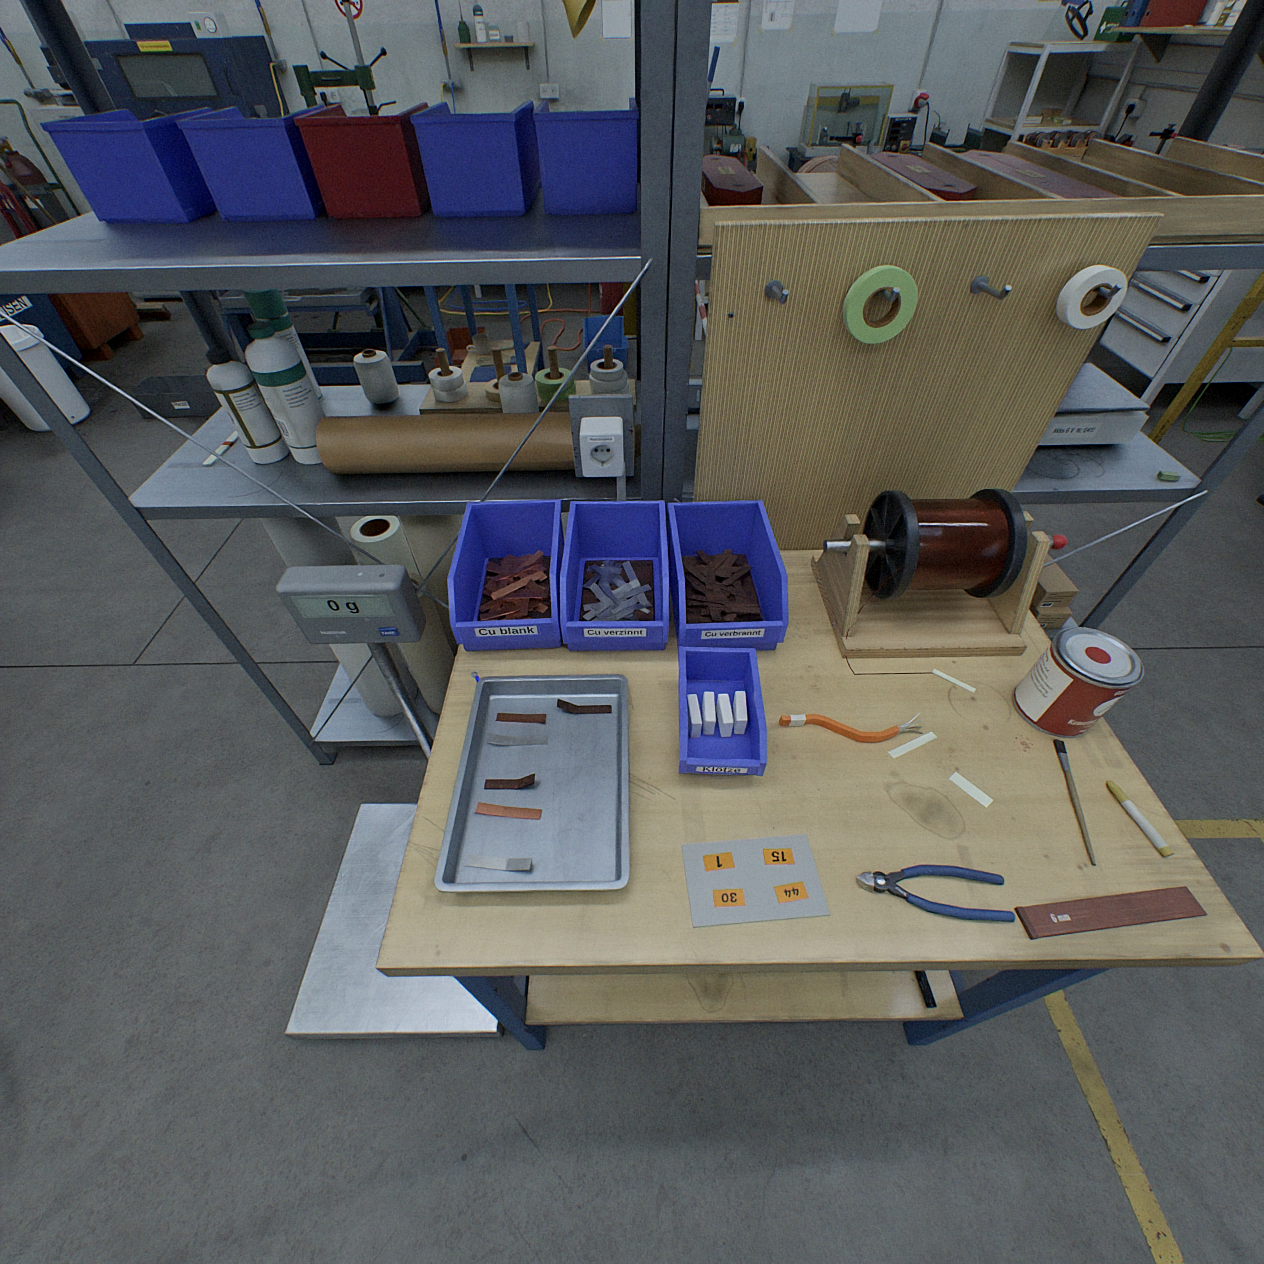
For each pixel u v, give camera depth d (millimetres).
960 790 718
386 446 1037
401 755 1734
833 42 4012
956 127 4348
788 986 1050
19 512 2636
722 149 4037
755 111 4273
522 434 1032
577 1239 1043
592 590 945
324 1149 1131
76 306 3573
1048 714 754
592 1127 1147
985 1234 1039
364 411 1290
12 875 1507
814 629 909
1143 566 1167
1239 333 2729
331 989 1249
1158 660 1938
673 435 949
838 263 709
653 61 626
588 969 604
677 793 722
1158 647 1977
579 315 4250
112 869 1513
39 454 2991
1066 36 3999
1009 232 687
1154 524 2442
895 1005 1027
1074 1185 1080
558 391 884
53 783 1688
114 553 2420
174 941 1392
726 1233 1045
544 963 595
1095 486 1044
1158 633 2020
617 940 608
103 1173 1113
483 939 611
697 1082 1193
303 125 844
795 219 738
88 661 2010
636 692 830
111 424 3204
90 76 989
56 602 2219
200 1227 1061
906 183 812
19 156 4212
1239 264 776
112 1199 1088
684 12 600
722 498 959
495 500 1045
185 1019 1283
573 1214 1064
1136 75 3752
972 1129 1136
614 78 4137
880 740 763
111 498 1030
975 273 718
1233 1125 1134
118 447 3028
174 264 775
